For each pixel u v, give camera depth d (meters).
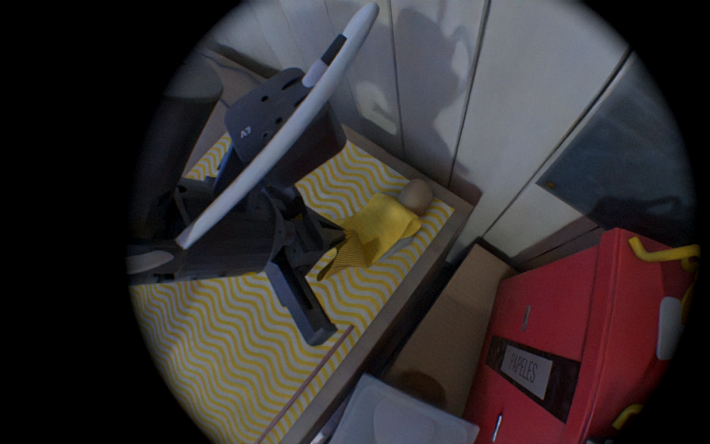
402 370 0.460
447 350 0.468
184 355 0.293
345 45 0.086
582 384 0.163
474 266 0.512
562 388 0.190
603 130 0.186
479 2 0.169
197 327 0.304
